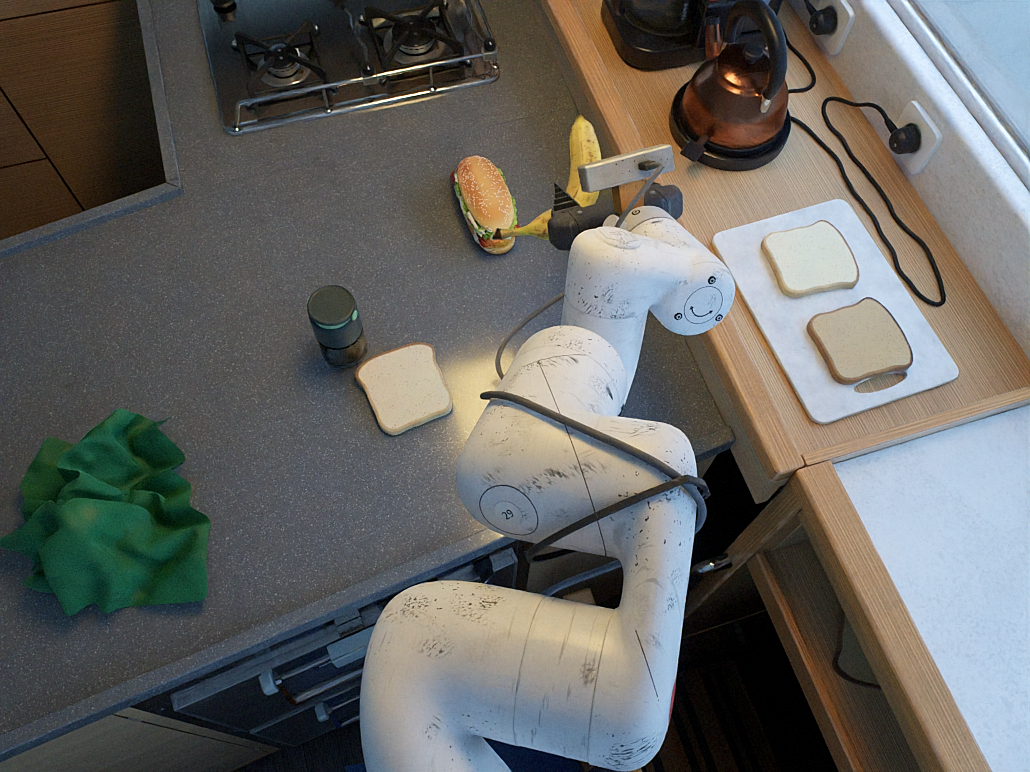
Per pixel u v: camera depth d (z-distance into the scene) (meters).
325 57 1.327
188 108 1.279
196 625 0.930
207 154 1.239
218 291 1.130
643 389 1.081
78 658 0.910
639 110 1.236
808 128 1.221
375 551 0.974
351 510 0.995
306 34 1.350
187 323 1.106
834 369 1.021
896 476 0.965
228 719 1.167
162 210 1.189
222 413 1.048
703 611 1.523
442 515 0.996
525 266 1.163
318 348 1.095
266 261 1.155
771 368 1.043
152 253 1.155
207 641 0.922
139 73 1.754
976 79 1.095
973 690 0.860
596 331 0.707
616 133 1.159
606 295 0.687
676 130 1.193
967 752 0.807
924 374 1.035
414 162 1.243
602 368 0.563
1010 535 0.937
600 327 0.705
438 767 0.445
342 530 0.984
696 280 0.706
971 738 0.813
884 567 0.889
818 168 1.195
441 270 1.156
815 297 1.083
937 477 0.966
